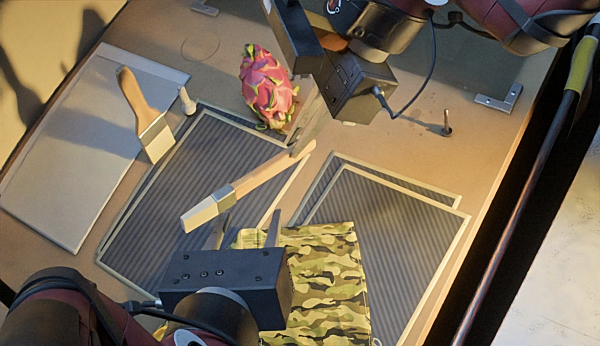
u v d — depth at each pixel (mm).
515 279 1939
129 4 1261
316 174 1054
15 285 938
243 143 1083
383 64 816
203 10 1234
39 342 307
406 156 1071
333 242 989
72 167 1055
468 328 988
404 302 944
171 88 1141
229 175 1051
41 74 1104
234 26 1220
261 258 670
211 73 1162
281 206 1024
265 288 631
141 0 1266
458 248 989
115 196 1031
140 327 483
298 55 700
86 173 1049
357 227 1005
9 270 952
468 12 738
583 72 1226
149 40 1207
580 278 973
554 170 2114
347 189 1039
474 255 1713
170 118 1111
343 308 936
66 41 1142
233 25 1221
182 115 1115
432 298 948
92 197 1025
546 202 2069
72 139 1086
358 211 1019
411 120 1106
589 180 1058
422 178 1050
